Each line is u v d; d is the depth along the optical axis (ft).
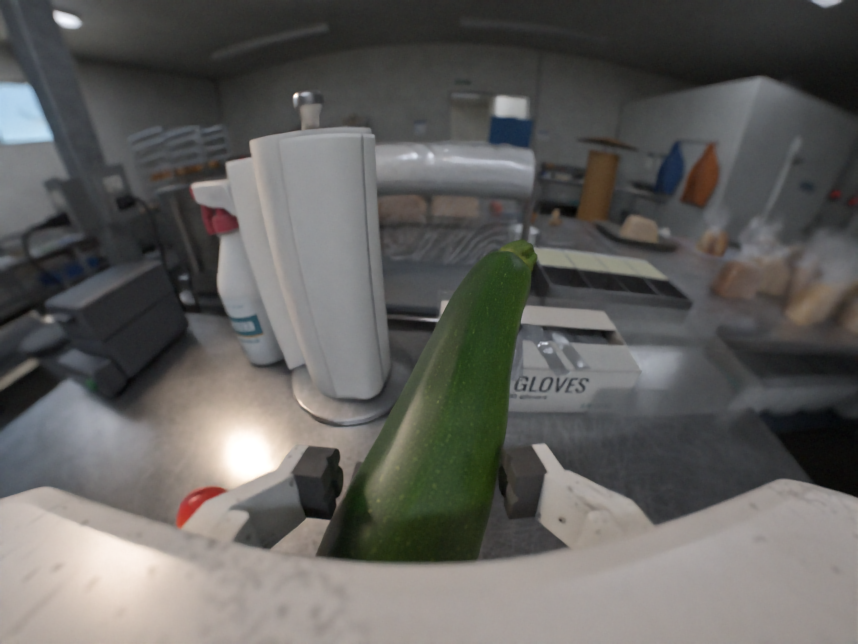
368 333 0.909
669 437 0.897
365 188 0.718
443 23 10.620
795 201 6.863
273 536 0.188
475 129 39.577
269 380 1.157
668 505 0.677
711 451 0.811
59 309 0.786
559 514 0.206
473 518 0.233
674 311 1.520
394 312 1.646
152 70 9.906
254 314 1.078
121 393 0.972
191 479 0.721
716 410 0.974
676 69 10.943
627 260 1.972
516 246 0.480
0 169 5.074
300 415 1.015
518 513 0.230
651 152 11.826
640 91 13.151
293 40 11.119
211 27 7.864
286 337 1.119
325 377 0.982
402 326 1.639
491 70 13.991
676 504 0.674
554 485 0.212
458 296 0.418
